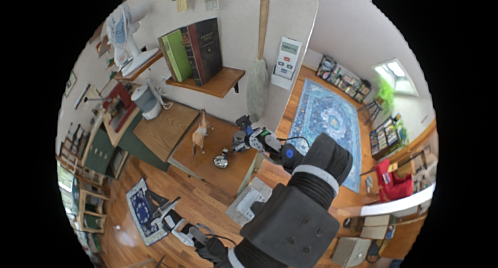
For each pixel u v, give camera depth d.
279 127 1.656
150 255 0.813
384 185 0.776
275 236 0.114
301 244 0.107
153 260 0.776
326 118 1.769
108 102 0.402
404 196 0.360
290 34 0.195
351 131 1.692
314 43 1.665
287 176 1.376
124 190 1.167
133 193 1.167
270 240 0.112
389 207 0.570
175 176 1.339
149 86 0.587
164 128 0.688
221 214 1.188
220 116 0.721
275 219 0.123
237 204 0.817
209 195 1.270
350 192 1.256
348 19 0.424
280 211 0.127
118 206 1.027
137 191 1.190
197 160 0.606
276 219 0.123
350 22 0.452
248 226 0.189
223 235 1.088
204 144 0.644
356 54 1.066
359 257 0.513
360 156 1.482
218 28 0.240
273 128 0.583
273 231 0.117
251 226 0.170
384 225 0.483
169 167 1.382
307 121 1.714
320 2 0.426
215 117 0.760
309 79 2.246
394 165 0.767
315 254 0.099
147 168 1.355
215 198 1.259
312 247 0.104
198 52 0.233
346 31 0.700
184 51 0.269
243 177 0.576
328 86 2.227
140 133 0.674
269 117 0.528
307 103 1.886
